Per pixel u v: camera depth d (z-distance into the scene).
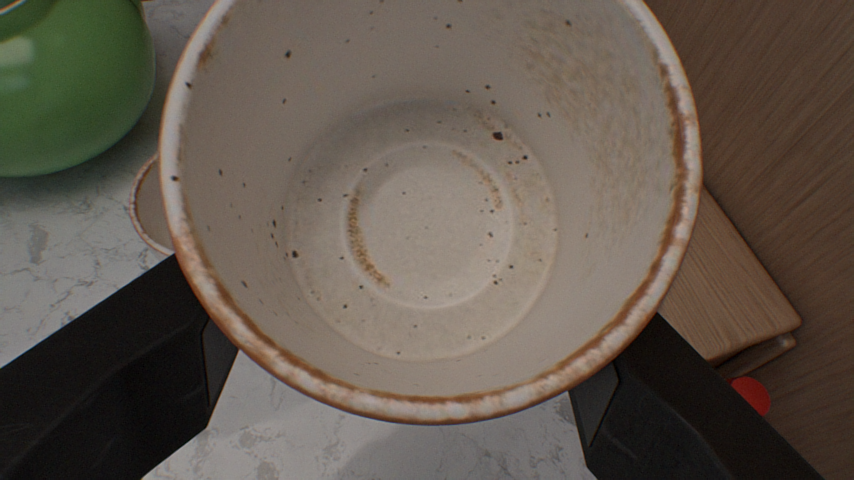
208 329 0.095
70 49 0.311
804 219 0.350
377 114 0.145
